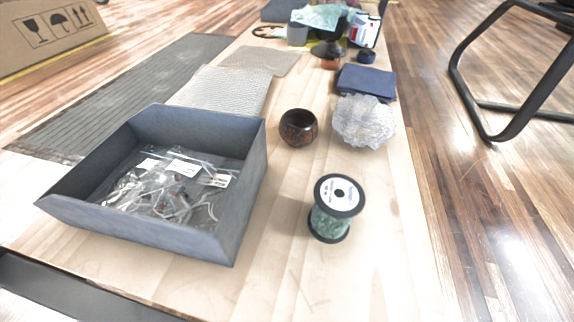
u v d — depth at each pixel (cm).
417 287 28.9
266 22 110.1
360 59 76.2
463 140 82.8
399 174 42.3
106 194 38.5
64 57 136.0
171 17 196.6
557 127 88.5
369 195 38.9
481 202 64.0
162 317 28.4
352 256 31.7
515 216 60.8
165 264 30.9
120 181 39.5
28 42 125.3
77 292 30.3
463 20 193.0
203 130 40.3
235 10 213.1
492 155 77.3
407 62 131.0
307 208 37.1
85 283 31.1
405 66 127.2
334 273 30.1
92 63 129.7
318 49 80.9
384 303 27.7
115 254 31.8
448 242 55.8
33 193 65.9
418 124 89.5
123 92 105.7
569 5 67.5
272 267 30.7
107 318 28.2
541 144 81.4
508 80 116.1
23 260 33.1
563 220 59.9
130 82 112.5
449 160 75.6
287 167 43.5
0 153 77.6
